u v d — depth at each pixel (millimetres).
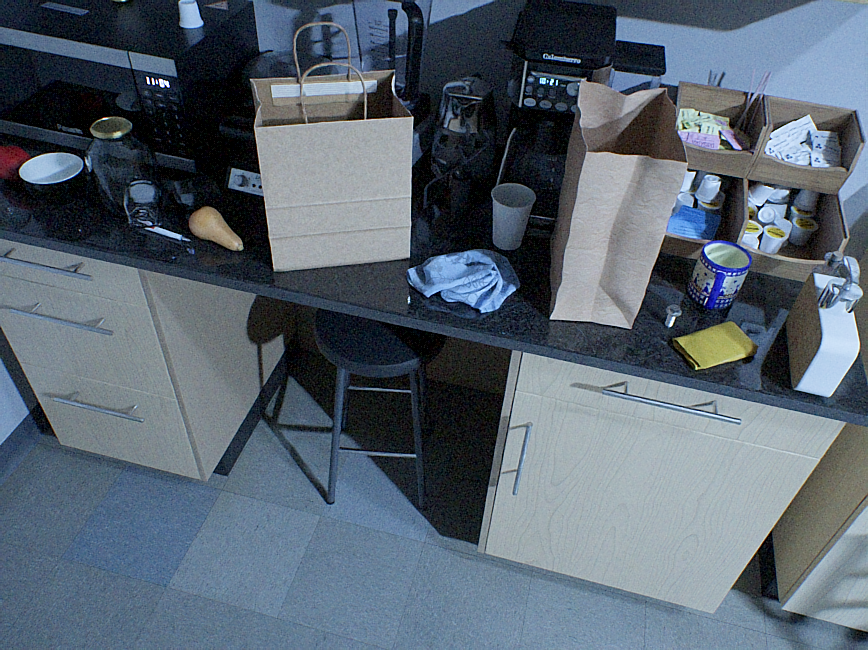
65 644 1752
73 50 1484
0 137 1703
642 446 1443
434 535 2014
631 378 1328
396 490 2114
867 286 1696
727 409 1319
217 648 1762
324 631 1805
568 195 1224
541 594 1906
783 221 1535
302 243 1371
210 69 1571
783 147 1492
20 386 2065
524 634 1826
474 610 1864
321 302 1364
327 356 1678
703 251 1360
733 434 1358
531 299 1383
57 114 1619
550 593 1909
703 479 1463
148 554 1929
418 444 1896
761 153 1441
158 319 1561
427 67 1722
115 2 1618
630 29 1551
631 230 1191
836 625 1892
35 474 2091
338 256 1410
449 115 1498
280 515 2034
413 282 1388
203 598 1850
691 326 1351
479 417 2332
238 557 1936
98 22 1543
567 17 1415
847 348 1150
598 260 1257
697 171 1606
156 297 1529
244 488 2092
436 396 2387
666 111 1264
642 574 1747
